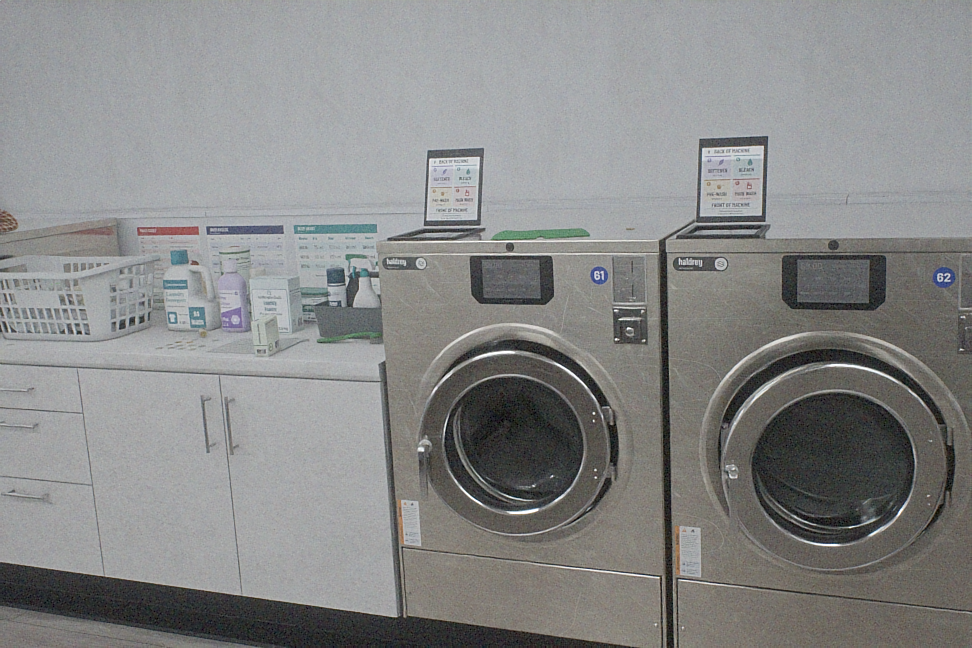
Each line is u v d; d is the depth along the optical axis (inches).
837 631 112.37
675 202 149.77
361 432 128.80
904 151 145.59
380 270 123.85
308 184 181.30
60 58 195.26
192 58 184.77
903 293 103.04
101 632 148.63
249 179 185.47
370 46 171.86
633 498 117.88
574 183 163.86
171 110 188.57
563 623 124.41
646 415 115.34
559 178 164.58
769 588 114.52
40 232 168.56
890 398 103.36
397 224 166.93
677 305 111.58
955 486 104.87
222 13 180.75
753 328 109.12
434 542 128.69
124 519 145.98
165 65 187.12
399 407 126.66
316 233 172.69
